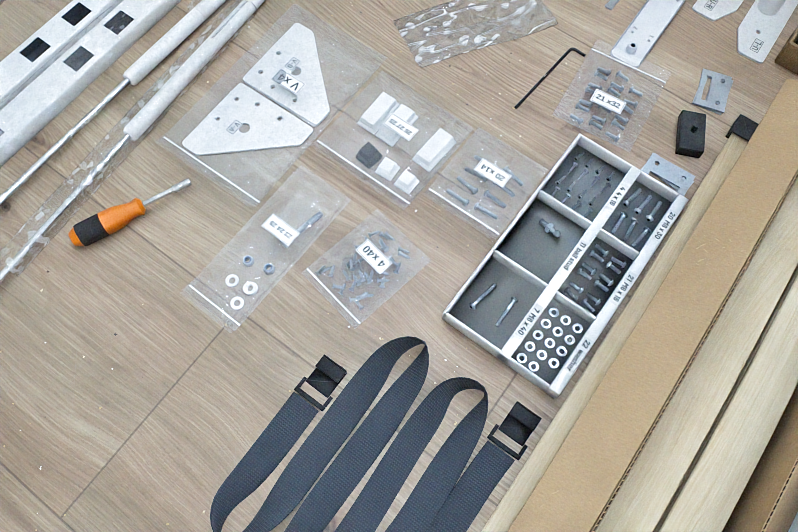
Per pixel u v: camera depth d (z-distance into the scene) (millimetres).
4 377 814
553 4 1022
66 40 970
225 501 749
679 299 734
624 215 880
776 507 640
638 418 676
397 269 850
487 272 858
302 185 909
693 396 736
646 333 725
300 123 938
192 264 867
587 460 670
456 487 766
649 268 843
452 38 997
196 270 864
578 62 983
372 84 933
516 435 785
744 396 736
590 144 907
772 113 831
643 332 727
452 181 911
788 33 1003
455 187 907
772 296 779
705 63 982
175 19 1013
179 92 954
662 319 728
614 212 889
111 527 751
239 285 857
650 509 695
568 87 966
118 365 819
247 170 918
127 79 954
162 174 916
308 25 1008
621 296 823
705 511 693
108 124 945
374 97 961
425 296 851
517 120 946
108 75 976
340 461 776
